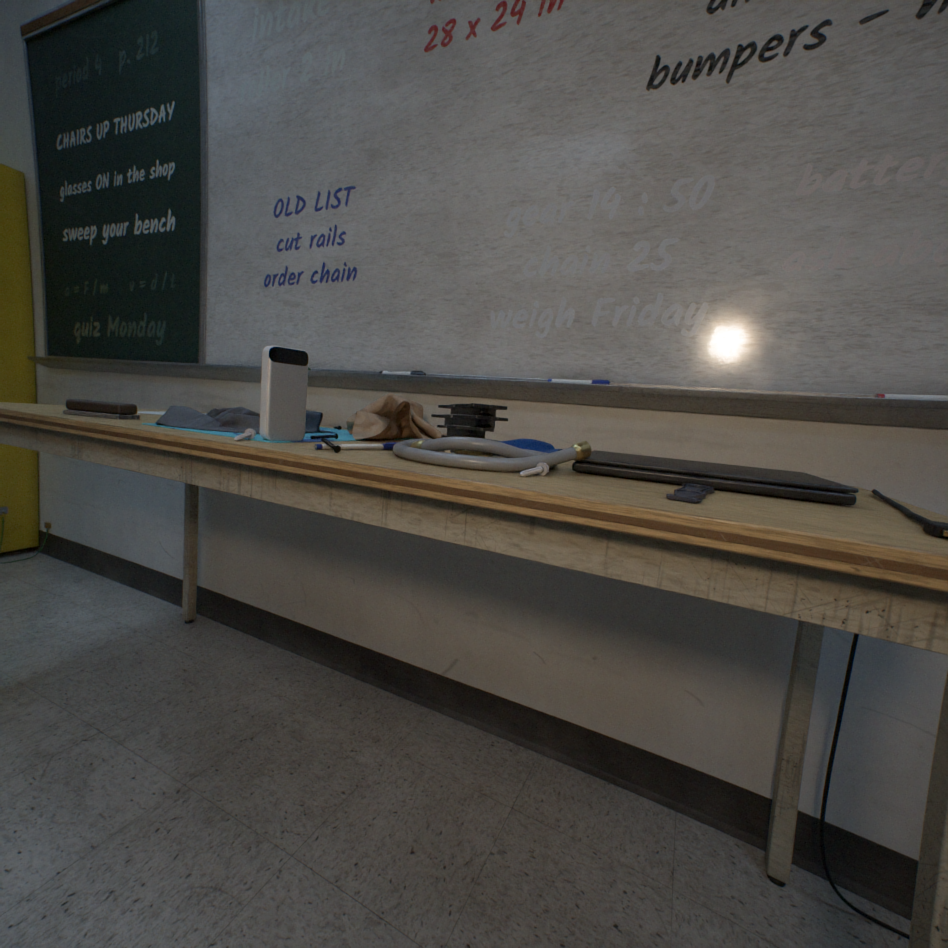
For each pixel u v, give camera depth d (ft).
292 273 4.641
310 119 4.415
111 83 5.676
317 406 4.667
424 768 3.555
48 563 6.904
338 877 2.712
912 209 2.619
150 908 2.520
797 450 2.940
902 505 2.038
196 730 3.761
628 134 3.210
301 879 2.689
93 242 6.105
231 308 5.062
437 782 3.433
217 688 4.303
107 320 6.099
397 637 4.415
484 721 4.048
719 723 3.241
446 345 3.933
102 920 2.467
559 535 1.683
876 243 2.687
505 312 3.684
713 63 2.975
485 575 3.963
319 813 3.102
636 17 3.152
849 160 2.719
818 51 2.759
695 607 3.258
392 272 4.123
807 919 2.773
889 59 2.637
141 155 5.548
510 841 3.018
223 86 4.882
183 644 4.993
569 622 3.666
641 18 3.139
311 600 4.877
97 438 2.980
